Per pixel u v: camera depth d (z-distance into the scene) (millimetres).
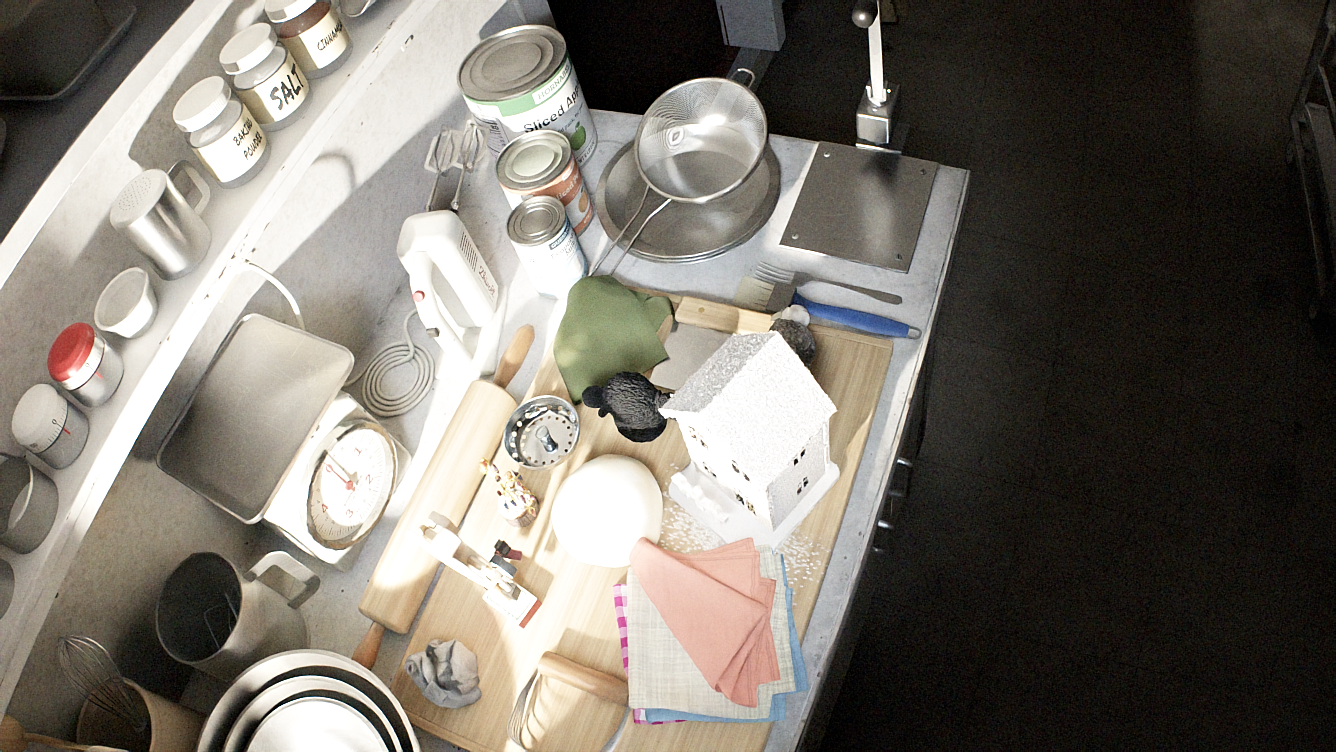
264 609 907
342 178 1081
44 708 767
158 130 795
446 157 1271
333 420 926
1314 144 1733
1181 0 2359
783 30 2503
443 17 1173
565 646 907
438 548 793
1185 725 1389
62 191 469
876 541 1371
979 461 1762
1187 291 1849
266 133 874
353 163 1092
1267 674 1387
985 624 1591
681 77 2530
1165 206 1979
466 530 999
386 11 946
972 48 2381
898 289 1074
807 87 2410
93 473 674
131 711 869
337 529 973
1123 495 1652
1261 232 1882
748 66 2497
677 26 2663
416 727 910
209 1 535
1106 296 1889
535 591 945
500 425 1043
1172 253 1908
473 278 1085
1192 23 2297
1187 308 1827
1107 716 1442
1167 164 2043
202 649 941
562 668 870
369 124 1100
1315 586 1441
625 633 891
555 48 1175
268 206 812
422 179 1233
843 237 1125
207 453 877
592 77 2609
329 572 1030
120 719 857
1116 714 1439
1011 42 2369
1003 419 1797
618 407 941
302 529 920
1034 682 1511
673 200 1124
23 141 493
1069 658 1517
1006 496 1711
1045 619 1567
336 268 1114
